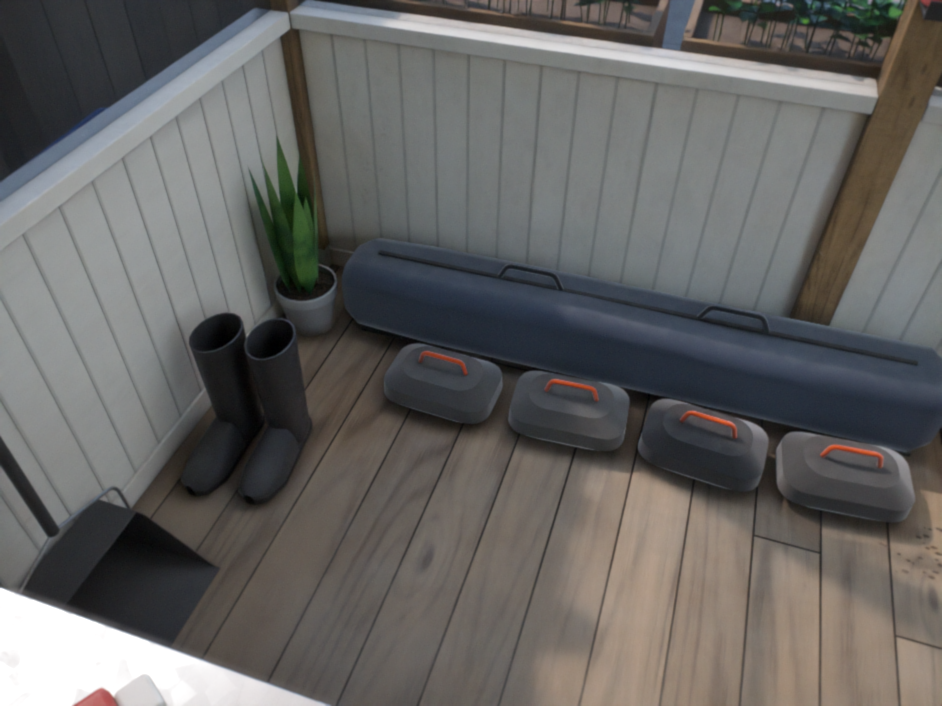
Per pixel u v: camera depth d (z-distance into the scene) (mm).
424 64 1834
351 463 1811
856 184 1664
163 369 1720
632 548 1656
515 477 1788
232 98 1740
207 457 1732
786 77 1595
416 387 1872
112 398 1579
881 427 1777
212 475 1721
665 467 1772
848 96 1552
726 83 1610
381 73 1886
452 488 1763
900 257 1775
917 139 1596
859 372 1743
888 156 1604
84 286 1431
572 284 1949
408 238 2204
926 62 1468
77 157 1330
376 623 1526
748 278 1940
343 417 1914
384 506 1725
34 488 1426
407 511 1717
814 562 1636
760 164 1734
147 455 1739
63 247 1360
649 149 1796
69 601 1549
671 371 1858
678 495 1757
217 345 1742
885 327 1909
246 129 1821
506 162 1940
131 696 273
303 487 1760
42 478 1440
